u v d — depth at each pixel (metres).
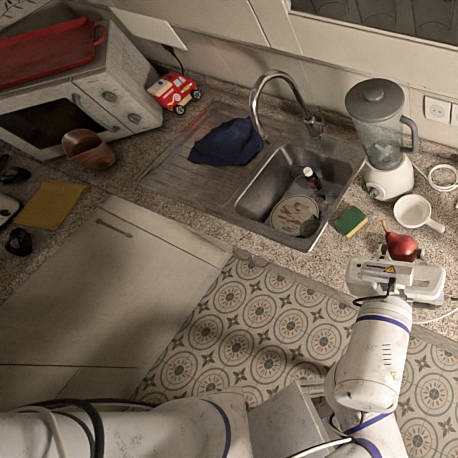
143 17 0.845
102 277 1.247
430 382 1.597
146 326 1.506
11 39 1.094
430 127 1.041
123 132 1.200
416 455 1.461
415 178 1.086
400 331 0.500
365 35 0.458
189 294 1.681
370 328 0.488
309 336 1.727
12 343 1.056
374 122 0.723
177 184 1.124
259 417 0.783
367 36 0.458
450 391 1.575
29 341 1.098
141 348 1.522
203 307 1.828
